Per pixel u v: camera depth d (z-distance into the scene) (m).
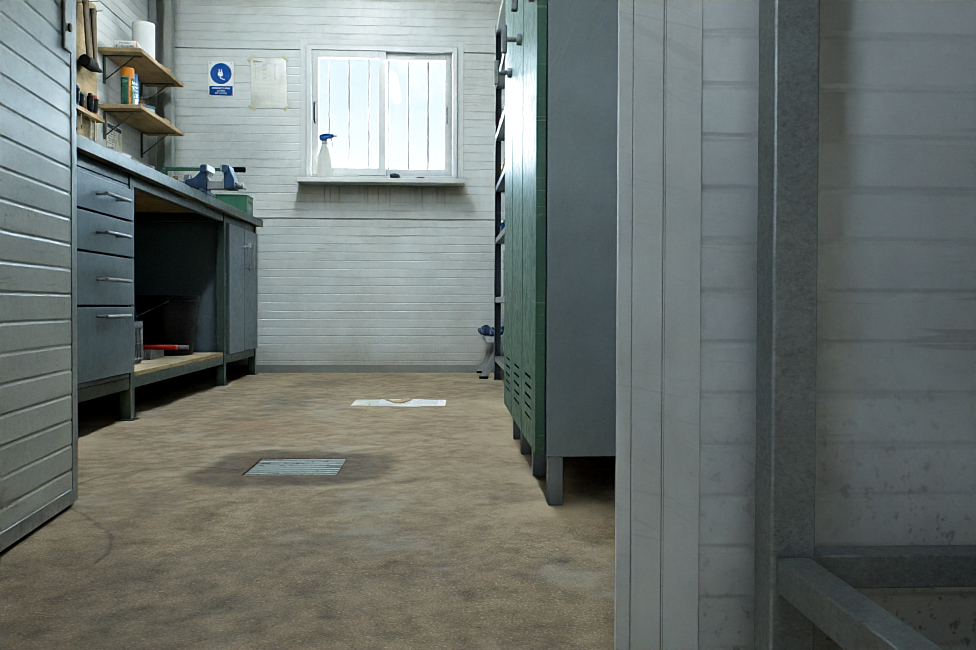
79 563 1.344
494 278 4.682
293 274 5.119
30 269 1.502
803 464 0.739
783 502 0.738
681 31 0.826
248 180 5.098
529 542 1.472
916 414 0.846
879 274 0.842
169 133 4.874
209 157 5.085
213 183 3.893
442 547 1.440
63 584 1.243
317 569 1.318
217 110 5.083
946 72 0.842
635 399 0.829
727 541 0.838
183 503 1.751
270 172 5.103
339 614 1.126
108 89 4.401
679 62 0.827
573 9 1.727
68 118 1.694
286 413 3.205
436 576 1.286
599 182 1.735
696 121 0.829
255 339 4.905
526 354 1.923
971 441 0.849
